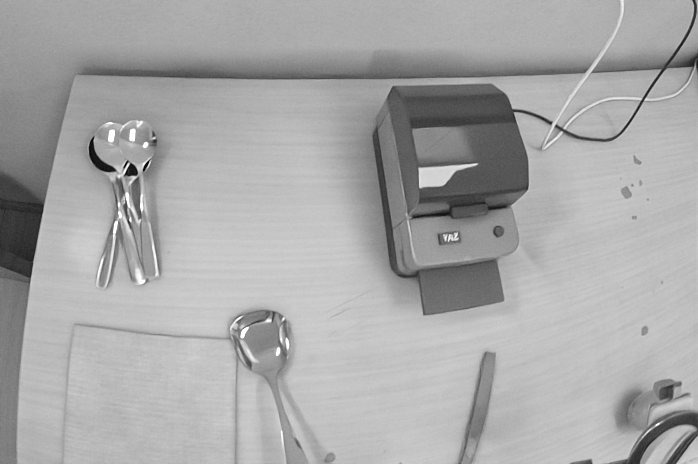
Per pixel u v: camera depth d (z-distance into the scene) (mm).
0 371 881
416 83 594
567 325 380
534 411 318
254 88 578
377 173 509
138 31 541
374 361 370
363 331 391
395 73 629
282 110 559
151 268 415
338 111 562
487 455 291
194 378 350
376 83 592
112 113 541
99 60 588
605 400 308
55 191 468
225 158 513
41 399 317
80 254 425
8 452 719
